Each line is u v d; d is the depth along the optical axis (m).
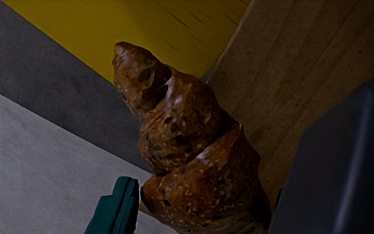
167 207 0.183
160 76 0.177
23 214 1.302
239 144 0.182
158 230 1.512
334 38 0.378
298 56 0.399
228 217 0.183
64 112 1.664
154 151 0.179
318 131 0.054
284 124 0.446
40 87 1.621
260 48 0.404
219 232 0.189
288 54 0.400
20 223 1.269
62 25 0.602
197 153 0.176
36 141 1.590
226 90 0.440
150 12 0.559
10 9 1.445
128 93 0.177
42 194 1.405
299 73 0.408
